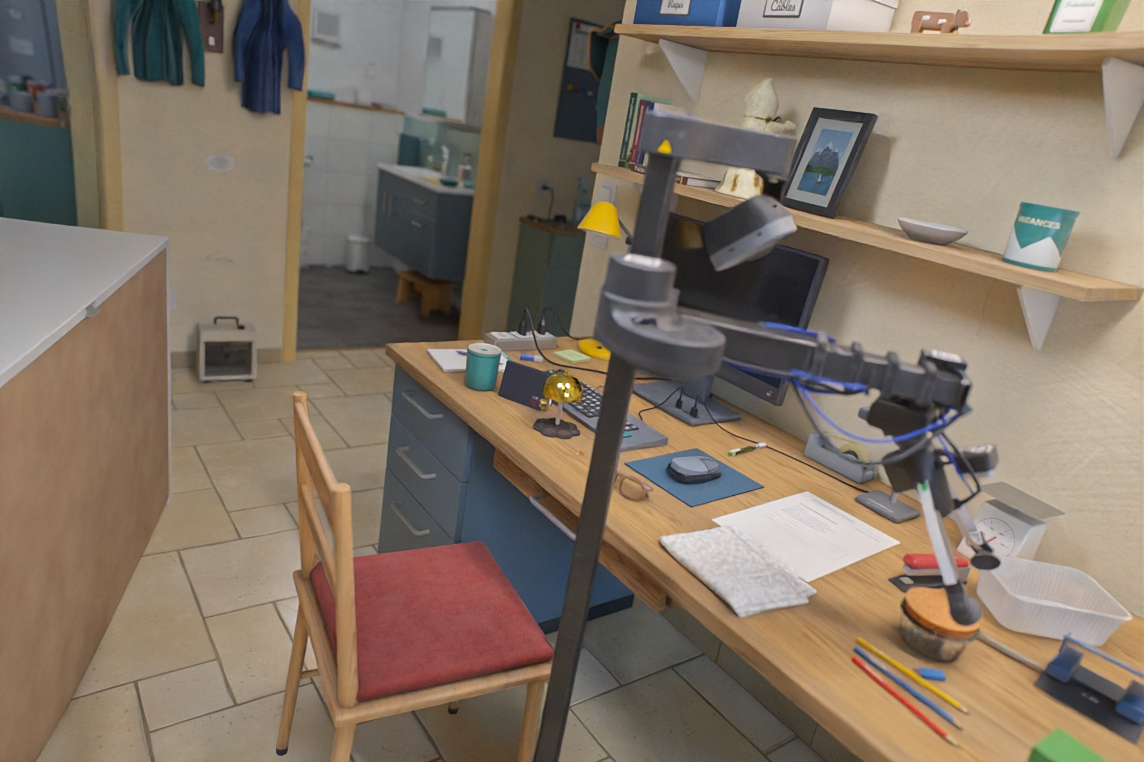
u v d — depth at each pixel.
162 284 2.177
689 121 0.947
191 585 2.125
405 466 2.034
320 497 1.204
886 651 1.115
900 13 1.624
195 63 3.037
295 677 1.590
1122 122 1.293
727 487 1.536
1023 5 1.439
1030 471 1.481
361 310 4.839
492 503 1.861
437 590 1.507
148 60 2.977
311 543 1.488
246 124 3.313
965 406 0.934
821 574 1.285
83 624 1.699
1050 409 1.446
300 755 1.663
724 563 1.235
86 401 1.604
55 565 1.502
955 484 1.600
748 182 1.754
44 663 1.502
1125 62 1.219
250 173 3.393
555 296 4.202
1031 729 1.010
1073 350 1.408
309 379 3.641
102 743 1.621
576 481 1.455
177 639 1.924
